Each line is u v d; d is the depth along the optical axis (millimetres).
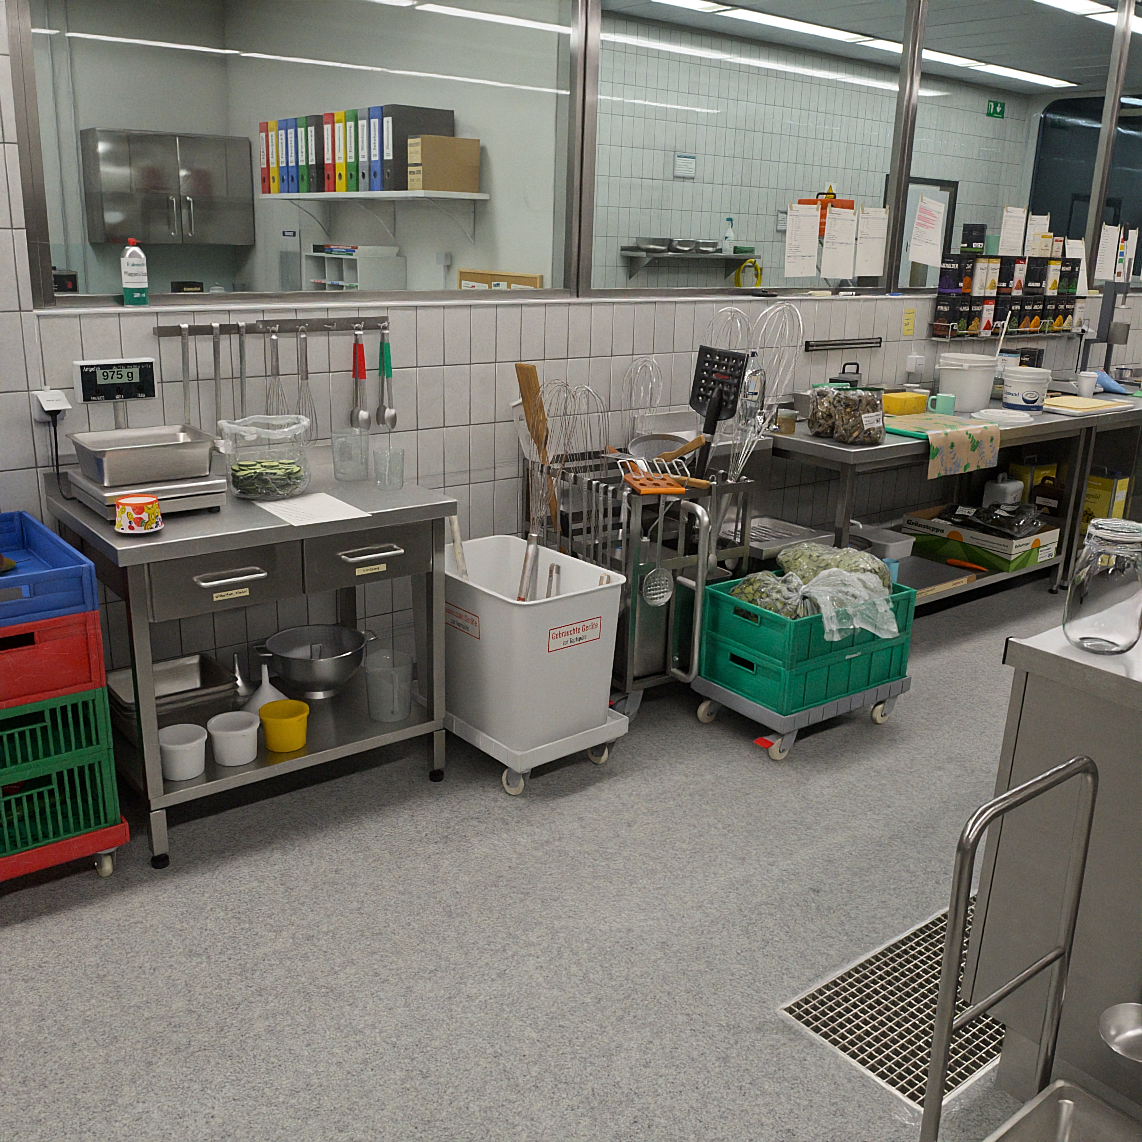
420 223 4728
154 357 3077
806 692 3462
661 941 2585
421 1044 2230
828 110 9004
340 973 2436
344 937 2561
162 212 5713
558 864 2889
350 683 3481
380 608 3752
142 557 2550
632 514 3460
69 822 2610
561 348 3949
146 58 5755
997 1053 2276
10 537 2919
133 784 2847
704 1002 2381
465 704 3328
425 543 3043
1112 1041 1845
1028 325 5636
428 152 4139
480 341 3731
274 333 3277
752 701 3513
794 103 8747
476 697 3272
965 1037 2294
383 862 2871
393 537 2974
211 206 5860
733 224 8666
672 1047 2245
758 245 8894
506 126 4154
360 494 3083
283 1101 2069
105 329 2977
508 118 4137
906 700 3990
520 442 3942
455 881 2798
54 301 2958
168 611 2634
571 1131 2023
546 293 3954
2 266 2783
